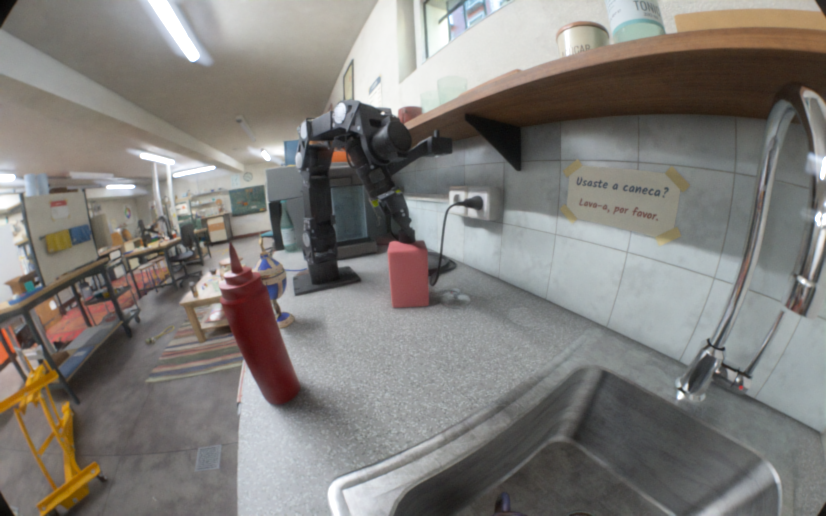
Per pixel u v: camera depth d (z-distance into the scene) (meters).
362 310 0.481
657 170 0.236
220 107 1.823
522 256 0.523
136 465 0.462
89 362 0.906
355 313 0.469
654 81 0.136
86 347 0.830
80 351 0.764
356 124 0.342
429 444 0.200
